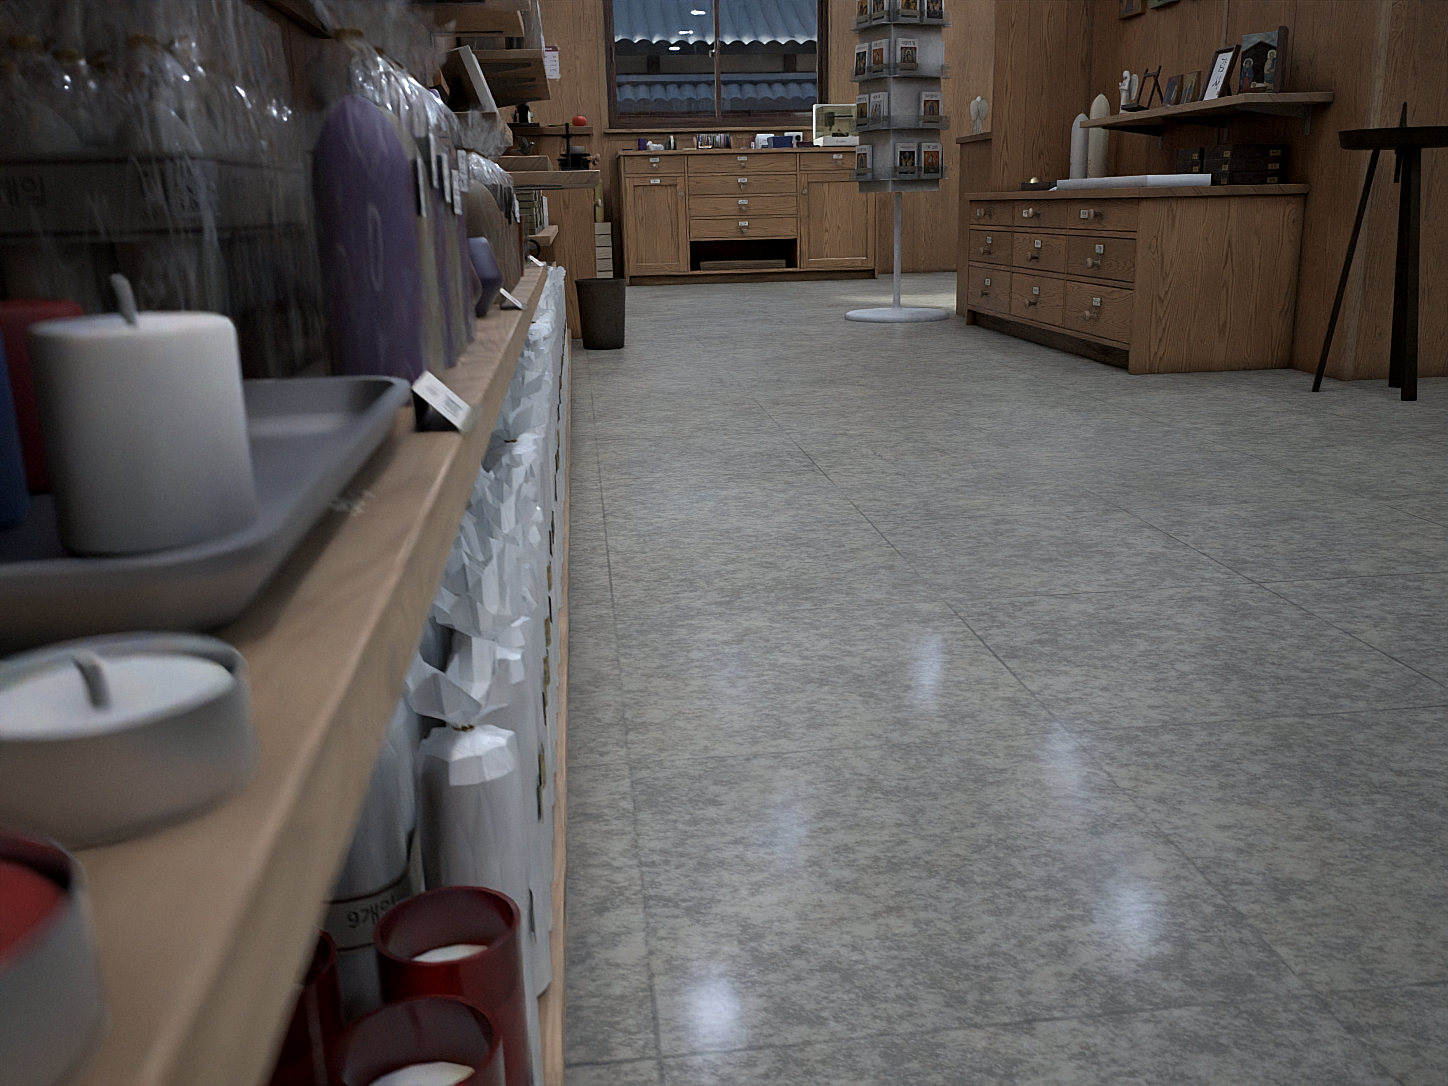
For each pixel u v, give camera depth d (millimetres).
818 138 8829
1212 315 3838
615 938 951
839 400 3487
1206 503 2240
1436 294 3604
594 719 1357
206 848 158
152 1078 118
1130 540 2011
